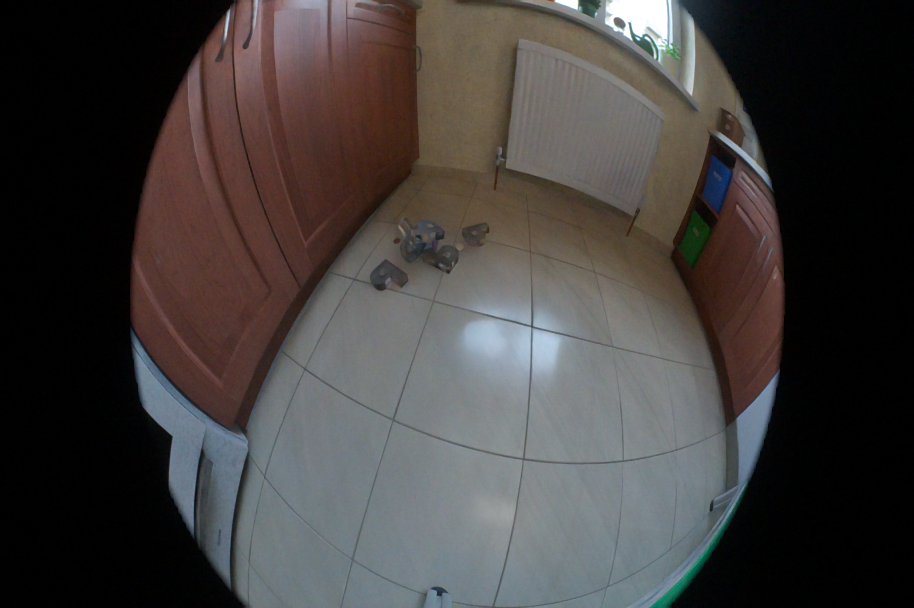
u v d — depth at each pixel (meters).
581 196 0.962
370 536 0.246
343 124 0.463
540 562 0.216
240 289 0.262
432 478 0.334
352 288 0.611
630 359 0.479
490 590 0.189
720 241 0.357
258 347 0.324
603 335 0.532
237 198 0.211
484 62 0.668
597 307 0.597
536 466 0.344
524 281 0.651
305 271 0.473
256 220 0.278
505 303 0.595
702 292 0.526
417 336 0.523
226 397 0.210
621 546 0.180
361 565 0.201
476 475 0.340
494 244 0.758
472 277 0.652
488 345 0.515
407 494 0.310
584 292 0.635
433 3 0.473
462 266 0.680
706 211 0.521
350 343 0.498
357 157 0.581
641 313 0.586
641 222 0.879
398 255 0.705
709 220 0.515
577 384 0.448
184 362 0.098
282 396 0.383
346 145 0.510
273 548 0.138
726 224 0.288
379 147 0.688
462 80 0.753
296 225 0.408
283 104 0.240
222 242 0.196
